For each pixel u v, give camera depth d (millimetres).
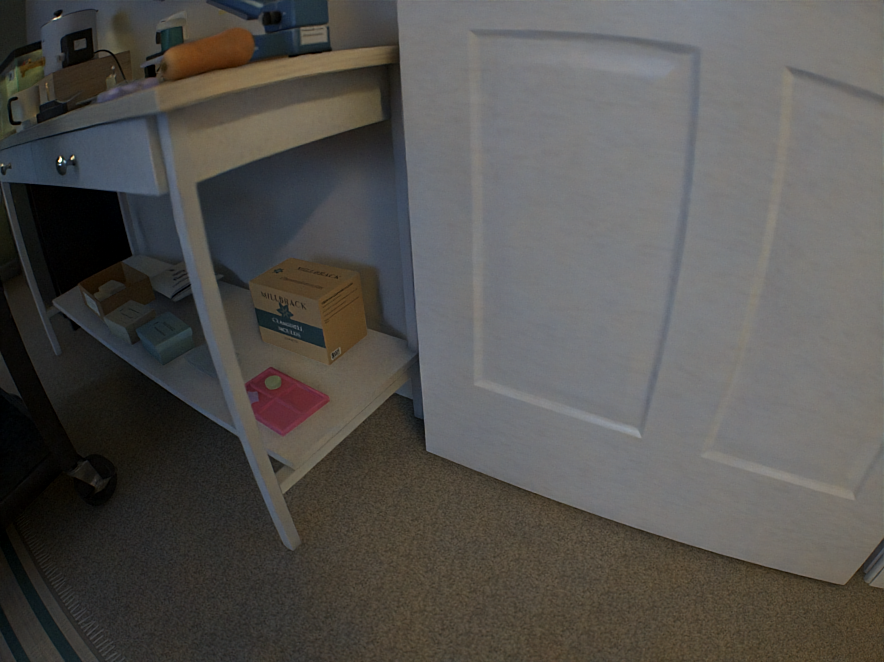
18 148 821
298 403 936
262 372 1006
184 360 1073
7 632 584
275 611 751
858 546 602
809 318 536
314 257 1203
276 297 1023
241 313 1242
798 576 704
